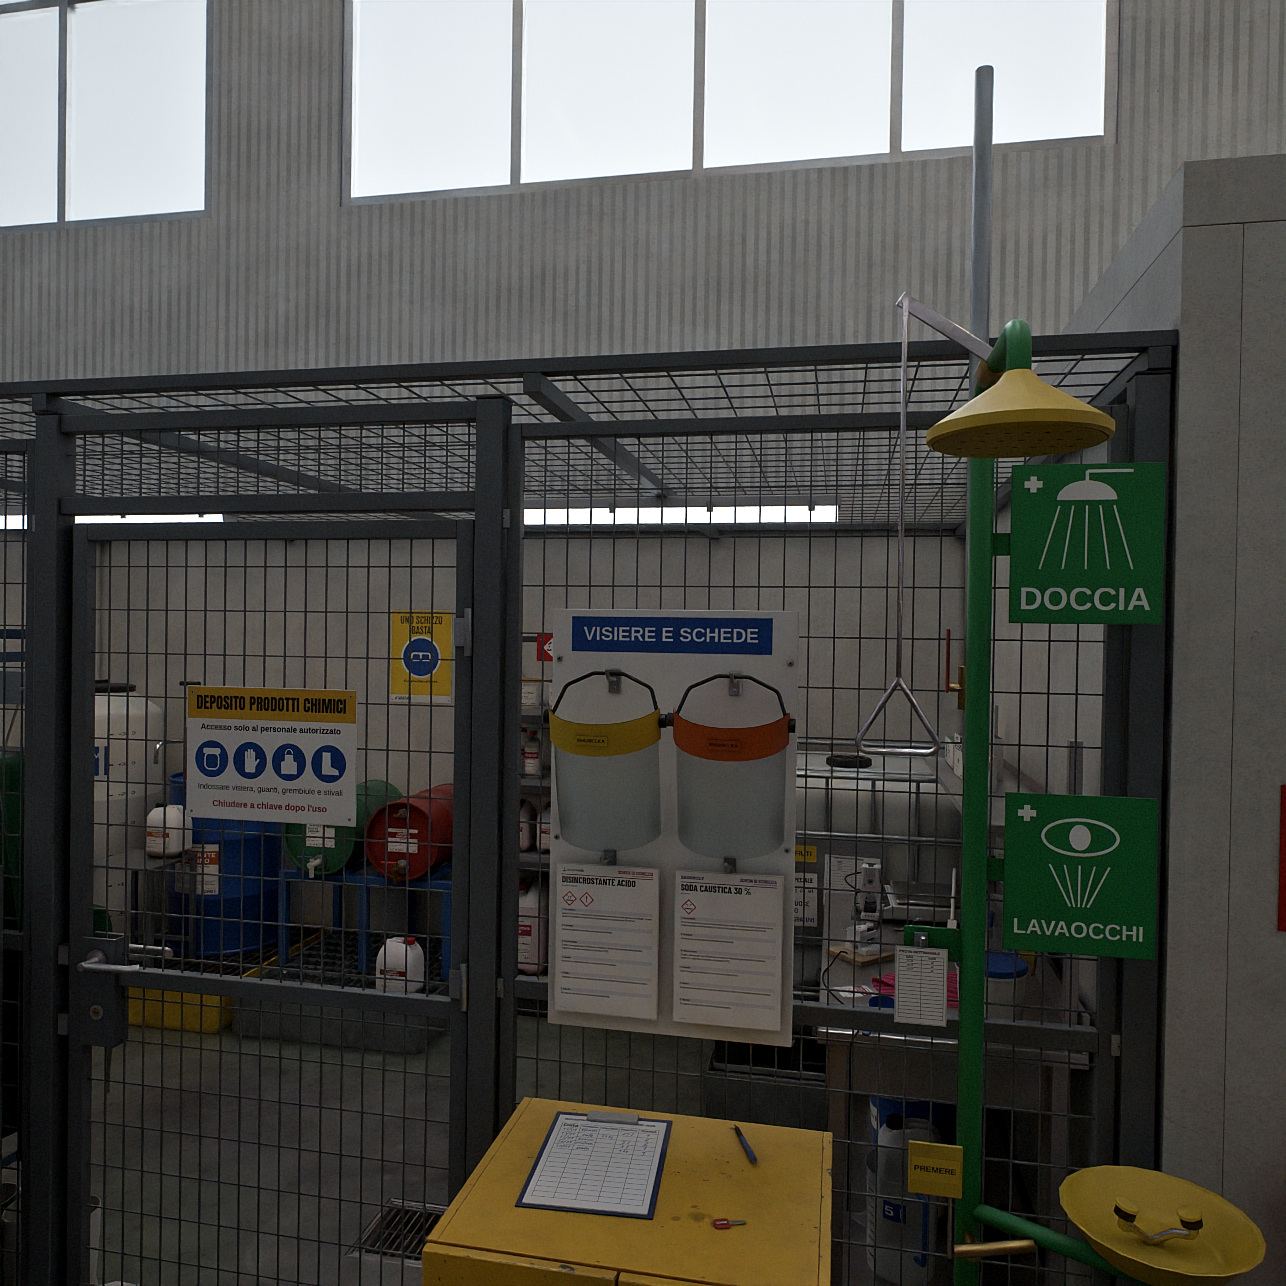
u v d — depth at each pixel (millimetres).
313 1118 3646
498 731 2016
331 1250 2870
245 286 5447
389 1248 2919
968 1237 1688
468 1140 2034
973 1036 1703
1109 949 1675
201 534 2167
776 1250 1488
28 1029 2270
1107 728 1790
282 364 5405
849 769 3898
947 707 4699
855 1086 2372
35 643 2240
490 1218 1558
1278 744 1710
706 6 4945
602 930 1902
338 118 5332
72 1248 2250
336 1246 2889
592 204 5045
